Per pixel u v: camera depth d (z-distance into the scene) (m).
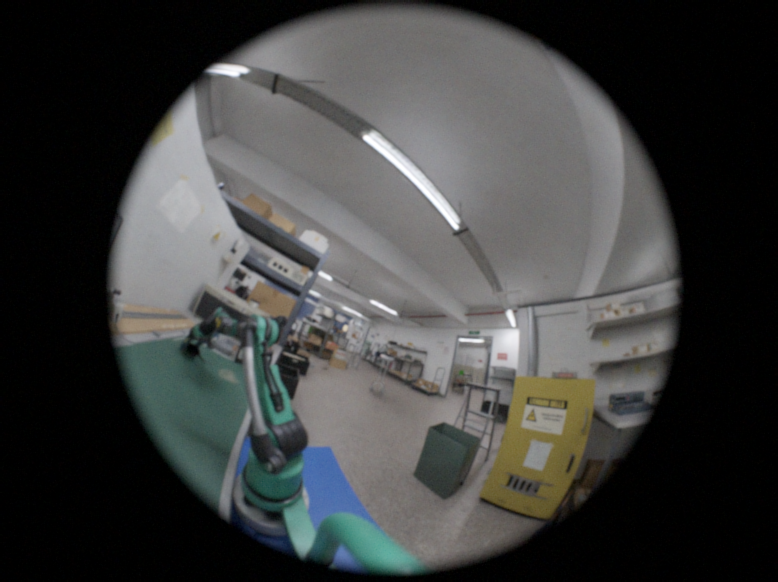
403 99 0.703
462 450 0.585
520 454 0.393
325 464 0.199
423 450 0.758
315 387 1.922
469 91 0.487
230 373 0.257
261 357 0.163
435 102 0.673
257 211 0.983
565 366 0.697
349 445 0.895
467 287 3.390
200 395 0.106
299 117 0.864
